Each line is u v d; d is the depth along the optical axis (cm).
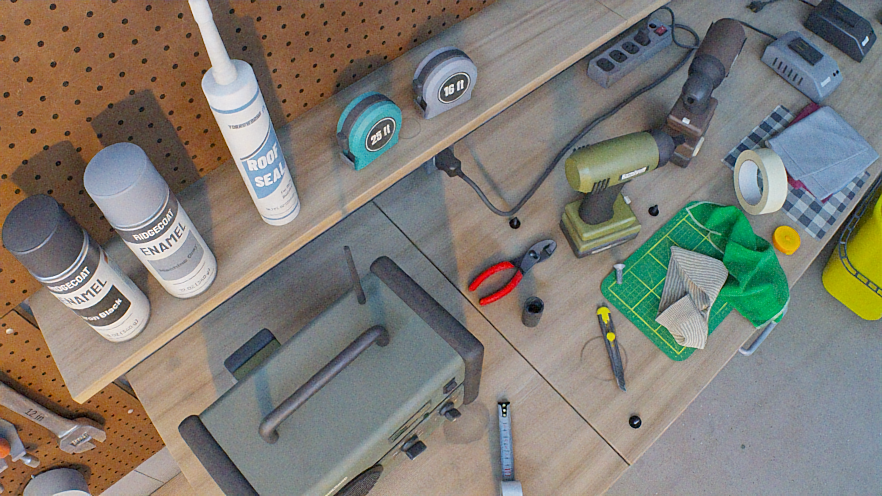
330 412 67.6
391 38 78.4
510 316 94.9
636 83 119.9
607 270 98.6
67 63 50.1
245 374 74.2
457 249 101.1
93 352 63.3
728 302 94.5
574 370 90.2
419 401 68.7
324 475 64.0
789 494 162.0
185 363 91.4
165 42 56.2
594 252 99.2
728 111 116.1
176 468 124.9
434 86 74.4
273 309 96.1
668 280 96.7
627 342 92.2
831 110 114.8
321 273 99.2
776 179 94.8
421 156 76.6
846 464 165.1
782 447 169.5
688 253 96.8
